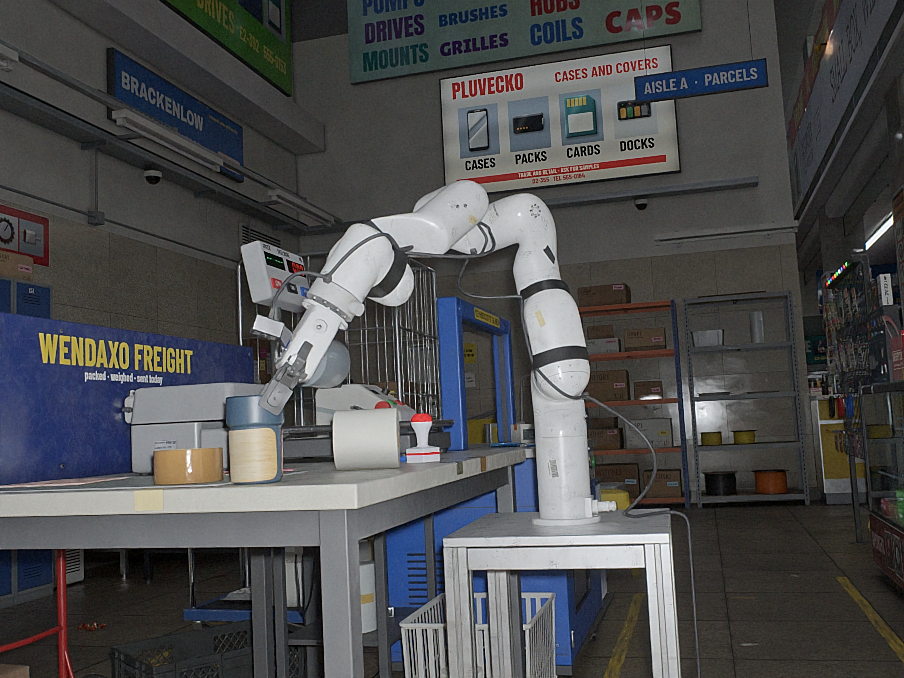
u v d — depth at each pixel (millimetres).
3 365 1553
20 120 5828
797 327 8437
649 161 8870
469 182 1558
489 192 9280
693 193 8792
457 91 9462
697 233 8115
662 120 8869
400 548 2896
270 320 1267
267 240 9094
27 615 4562
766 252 8566
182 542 1229
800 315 8438
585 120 9074
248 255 2074
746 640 3379
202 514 1224
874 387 4124
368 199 9695
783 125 8619
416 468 1452
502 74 9346
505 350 3687
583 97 9099
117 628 4151
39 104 5722
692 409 8150
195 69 7477
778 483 7986
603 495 4873
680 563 5181
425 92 9622
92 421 1771
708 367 8621
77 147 6364
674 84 7017
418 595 2867
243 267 8611
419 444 1670
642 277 8856
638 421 8341
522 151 9222
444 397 2909
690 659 3161
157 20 6839
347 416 1489
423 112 9609
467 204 1524
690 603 4086
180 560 6341
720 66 6934
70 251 6213
